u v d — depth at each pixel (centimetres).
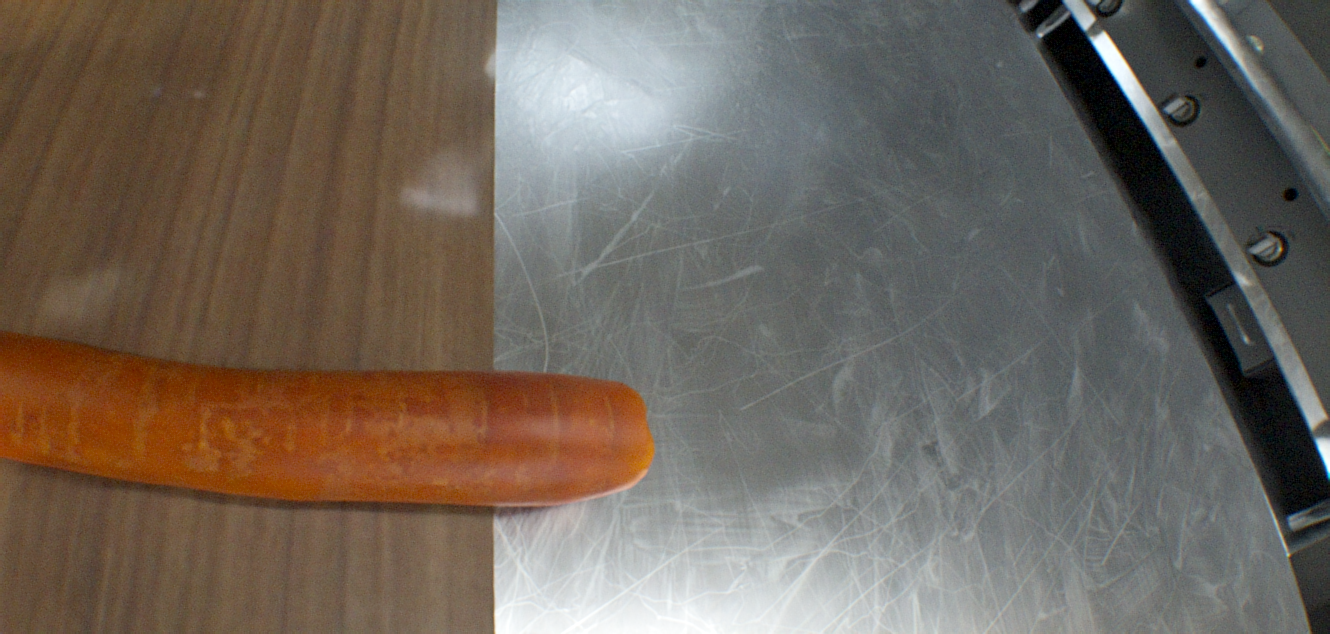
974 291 29.3
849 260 25.9
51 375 9.8
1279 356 95.8
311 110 17.2
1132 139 148.9
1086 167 45.5
